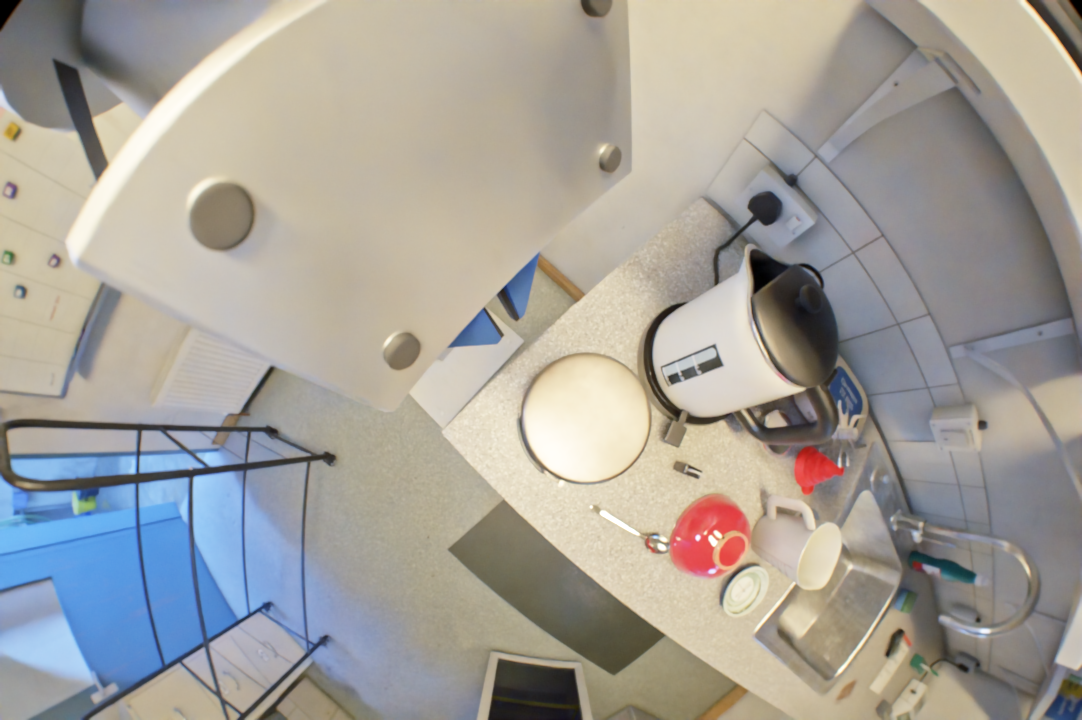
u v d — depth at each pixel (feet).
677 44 0.782
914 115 0.310
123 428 1.281
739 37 0.578
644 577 1.209
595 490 1.260
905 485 1.267
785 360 0.608
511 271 0.168
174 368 2.100
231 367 3.053
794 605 1.683
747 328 0.669
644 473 1.273
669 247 1.418
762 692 1.080
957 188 0.325
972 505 0.697
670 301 1.377
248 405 4.115
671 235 1.429
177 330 2.112
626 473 1.272
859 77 0.376
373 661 3.585
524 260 0.170
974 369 0.559
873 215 0.723
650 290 1.381
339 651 3.565
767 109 0.779
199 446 3.401
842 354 1.369
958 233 0.409
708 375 0.893
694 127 1.153
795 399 1.298
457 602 3.860
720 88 0.854
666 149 1.421
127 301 1.294
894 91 0.203
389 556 3.918
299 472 4.018
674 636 1.162
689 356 0.954
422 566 3.922
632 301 1.370
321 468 4.049
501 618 3.846
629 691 3.650
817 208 0.949
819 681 1.062
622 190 2.032
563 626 3.836
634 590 1.200
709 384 0.914
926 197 0.459
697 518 1.153
